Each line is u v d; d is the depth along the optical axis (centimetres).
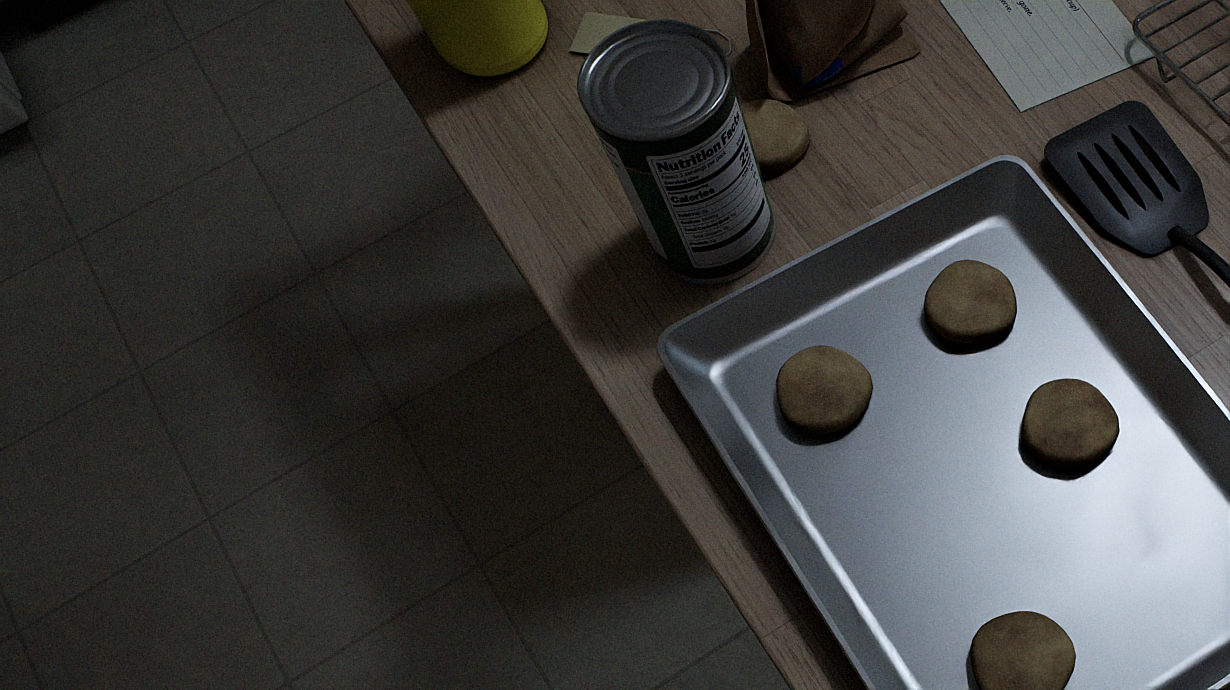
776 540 45.9
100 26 152.9
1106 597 47.9
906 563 48.2
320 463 131.0
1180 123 56.3
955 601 47.7
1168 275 53.3
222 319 137.3
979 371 51.3
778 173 54.9
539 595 126.2
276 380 134.6
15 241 140.8
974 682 46.6
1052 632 45.9
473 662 123.5
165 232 141.5
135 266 139.8
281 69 150.5
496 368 135.5
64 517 128.3
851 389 49.3
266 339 136.4
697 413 47.7
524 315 138.0
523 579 126.7
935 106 56.4
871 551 48.3
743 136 46.1
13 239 140.9
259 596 125.5
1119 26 58.3
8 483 129.6
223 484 130.0
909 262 53.1
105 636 123.6
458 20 52.2
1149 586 48.1
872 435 50.1
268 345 136.2
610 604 126.0
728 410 50.3
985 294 50.9
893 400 50.7
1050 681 45.2
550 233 53.5
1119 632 47.4
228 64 150.8
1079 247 51.3
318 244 141.1
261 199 143.3
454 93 56.3
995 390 51.0
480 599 125.9
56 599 125.0
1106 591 47.9
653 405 50.6
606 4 58.4
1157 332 49.5
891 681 45.7
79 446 131.3
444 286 139.2
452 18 52.1
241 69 150.5
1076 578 48.1
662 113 42.9
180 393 133.8
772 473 49.4
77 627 123.9
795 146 54.1
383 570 126.8
